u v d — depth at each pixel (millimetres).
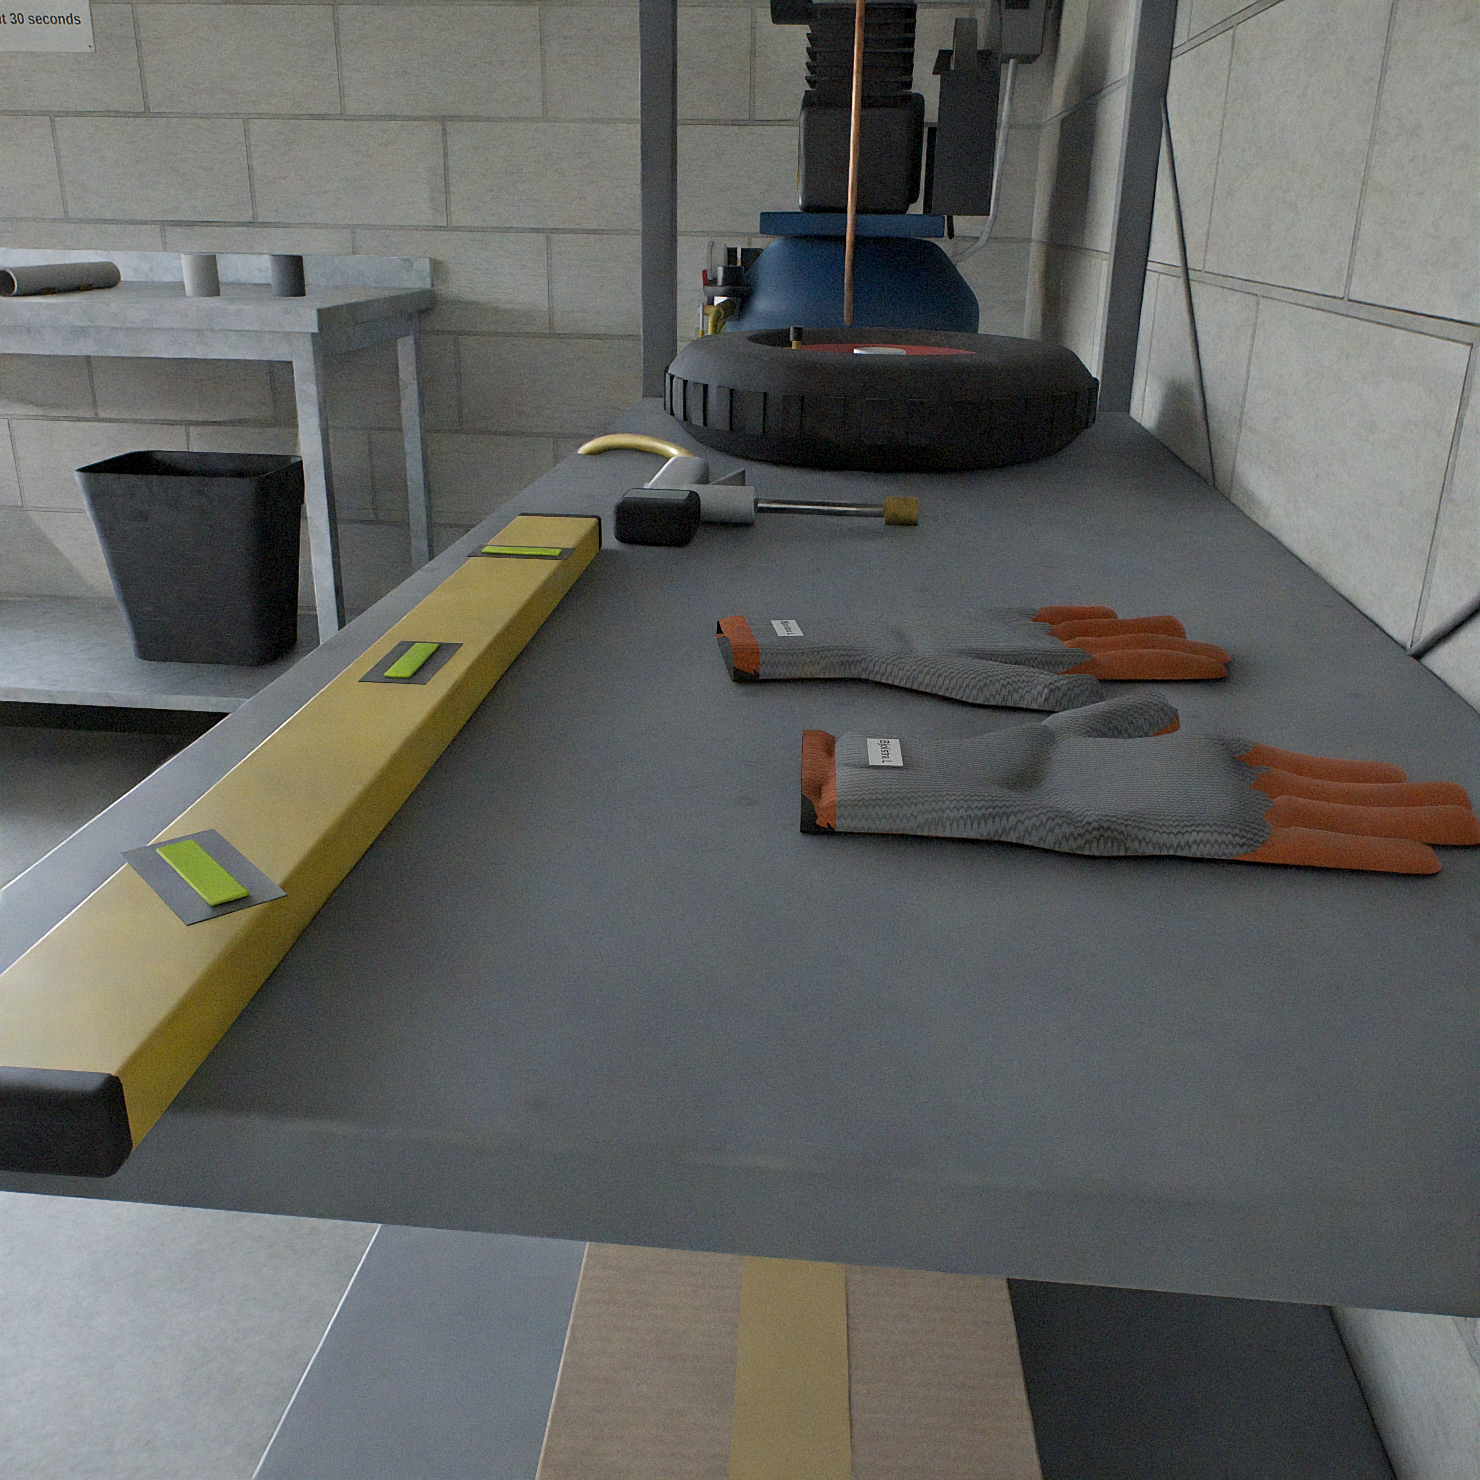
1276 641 709
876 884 446
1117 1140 325
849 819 475
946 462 1135
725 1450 548
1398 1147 324
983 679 601
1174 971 398
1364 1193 309
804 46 2582
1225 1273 315
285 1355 1350
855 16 1888
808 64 1902
